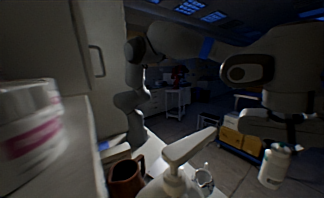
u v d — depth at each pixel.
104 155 0.489
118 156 0.507
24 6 0.214
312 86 0.200
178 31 0.340
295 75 0.203
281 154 0.288
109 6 0.689
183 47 0.356
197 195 0.246
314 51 0.180
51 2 0.234
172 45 0.355
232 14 3.071
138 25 2.611
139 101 0.704
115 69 0.795
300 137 0.253
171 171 0.202
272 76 0.225
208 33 4.081
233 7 2.702
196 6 2.557
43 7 0.229
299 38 0.183
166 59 3.798
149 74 3.541
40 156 0.061
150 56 0.471
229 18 3.326
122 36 0.772
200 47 0.379
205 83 4.686
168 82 3.623
